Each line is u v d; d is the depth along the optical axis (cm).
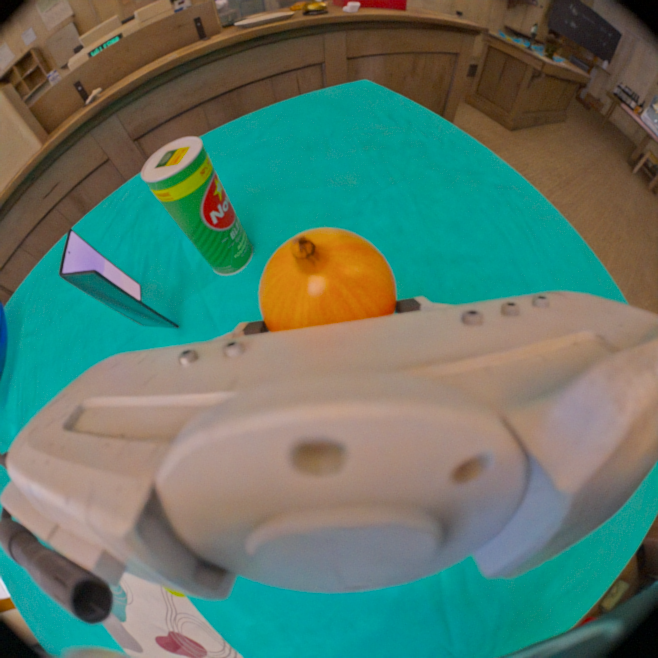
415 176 39.5
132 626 15.6
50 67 62.2
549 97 135.9
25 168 31.9
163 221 40.0
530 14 112.3
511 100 137.5
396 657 14.9
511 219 35.7
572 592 13.5
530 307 6.9
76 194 53.3
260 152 44.4
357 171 40.4
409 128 45.2
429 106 100.5
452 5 113.7
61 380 31.0
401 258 34.0
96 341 33.0
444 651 14.2
